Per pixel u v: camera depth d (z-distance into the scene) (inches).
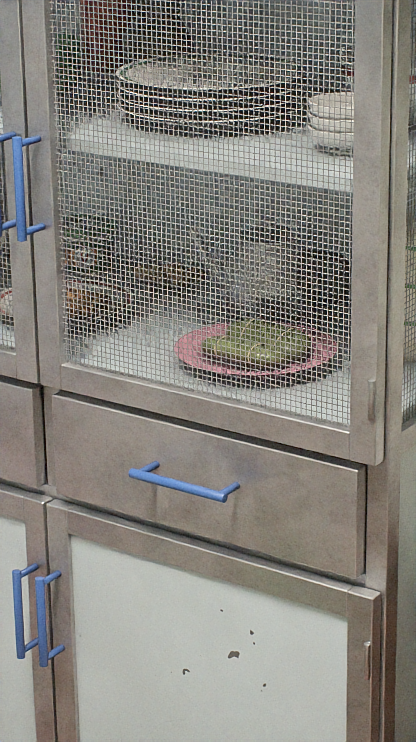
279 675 75.35
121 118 79.14
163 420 75.20
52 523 80.28
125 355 80.11
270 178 70.32
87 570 80.18
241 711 77.19
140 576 78.39
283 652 74.85
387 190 65.96
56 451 79.08
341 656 73.11
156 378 77.25
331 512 71.20
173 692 79.24
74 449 78.41
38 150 74.49
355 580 72.33
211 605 76.45
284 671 75.12
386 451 69.60
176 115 76.18
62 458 78.99
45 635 80.62
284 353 70.58
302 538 72.43
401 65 64.79
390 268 67.13
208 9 87.29
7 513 81.81
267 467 72.44
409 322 77.66
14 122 74.82
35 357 78.00
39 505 80.44
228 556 74.86
